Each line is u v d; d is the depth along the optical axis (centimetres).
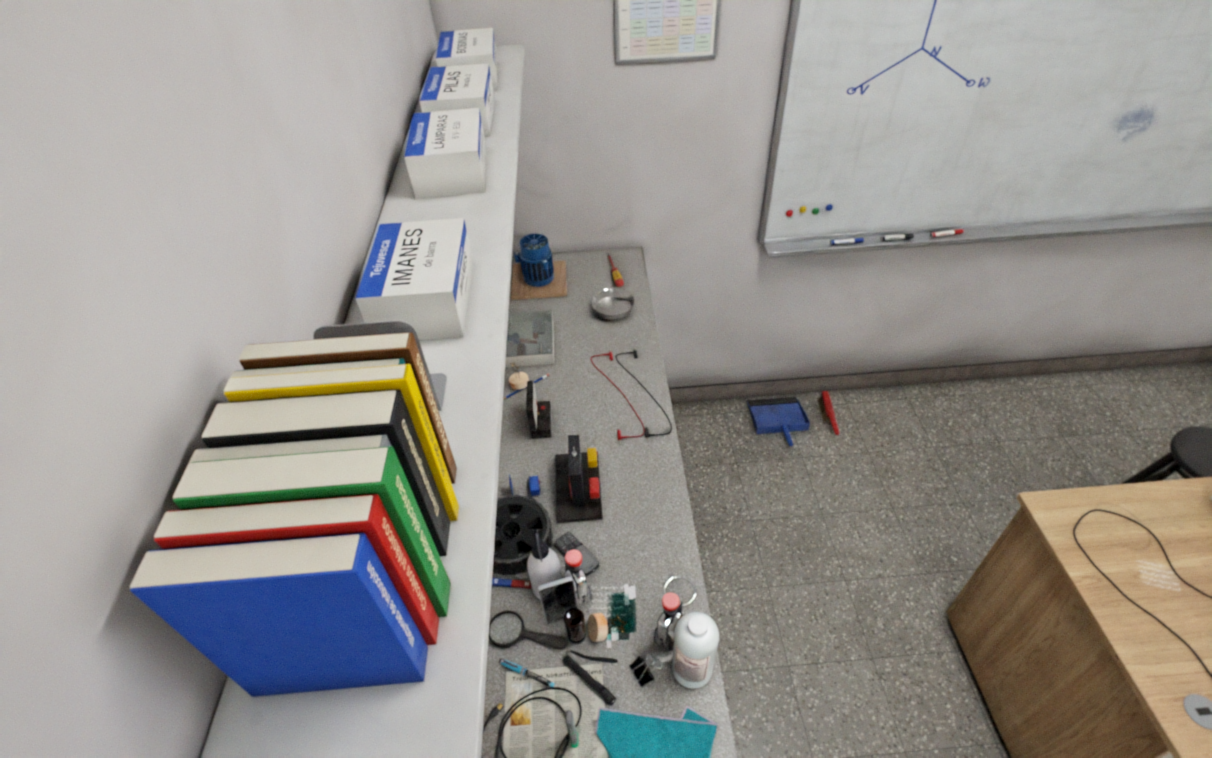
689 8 199.7
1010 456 294.0
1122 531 182.2
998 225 261.6
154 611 52.2
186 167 67.2
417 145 129.9
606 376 208.5
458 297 100.4
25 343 46.5
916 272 278.5
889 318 295.8
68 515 49.1
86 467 51.1
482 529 78.1
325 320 99.5
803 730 218.1
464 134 132.7
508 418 197.8
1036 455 294.0
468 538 77.3
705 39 206.3
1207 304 304.5
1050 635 184.6
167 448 60.9
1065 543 180.2
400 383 62.3
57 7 51.8
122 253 56.9
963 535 267.0
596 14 199.6
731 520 275.5
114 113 57.3
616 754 132.2
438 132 133.7
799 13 201.6
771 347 303.1
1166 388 319.6
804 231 257.3
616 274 242.2
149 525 57.7
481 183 132.4
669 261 265.2
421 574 64.0
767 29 206.2
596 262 252.8
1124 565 175.1
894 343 307.1
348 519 52.4
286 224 88.8
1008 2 203.8
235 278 74.9
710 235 258.0
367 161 125.0
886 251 269.7
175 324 63.5
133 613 55.0
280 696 65.3
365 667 62.4
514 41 203.2
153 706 56.5
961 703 222.4
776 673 231.3
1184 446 239.3
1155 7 208.1
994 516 272.8
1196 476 231.5
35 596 45.7
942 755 211.6
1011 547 199.4
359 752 61.5
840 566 259.2
